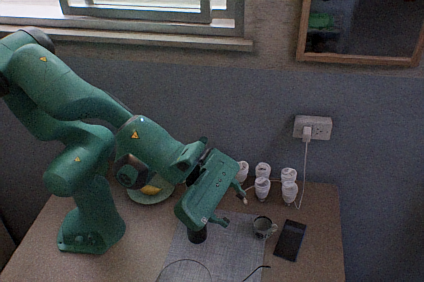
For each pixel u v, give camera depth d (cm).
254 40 122.4
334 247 130.8
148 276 125.0
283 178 143.2
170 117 147.9
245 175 147.7
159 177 156.4
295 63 124.9
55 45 136.8
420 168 142.4
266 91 133.3
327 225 137.4
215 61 129.5
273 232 135.9
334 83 127.0
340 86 127.3
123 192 152.0
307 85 129.1
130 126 87.8
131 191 150.4
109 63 137.5
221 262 127.6
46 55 89.6
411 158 140.4
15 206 203.5
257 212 142.5
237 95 136.3
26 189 192.6
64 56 139.0
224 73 131.7
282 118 139.2
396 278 185.2
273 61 125.8
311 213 141.5
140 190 151.8
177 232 136.9
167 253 131.0
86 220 127.1
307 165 151.0
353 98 129.2
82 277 125.6
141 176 91.0
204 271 125.4
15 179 189.1
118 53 134.2
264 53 124.6
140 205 146.8
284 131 142.6
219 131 148.0
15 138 170.7
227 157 96.8
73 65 140.8
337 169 149.6
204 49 127.4
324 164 149.2
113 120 100.9
